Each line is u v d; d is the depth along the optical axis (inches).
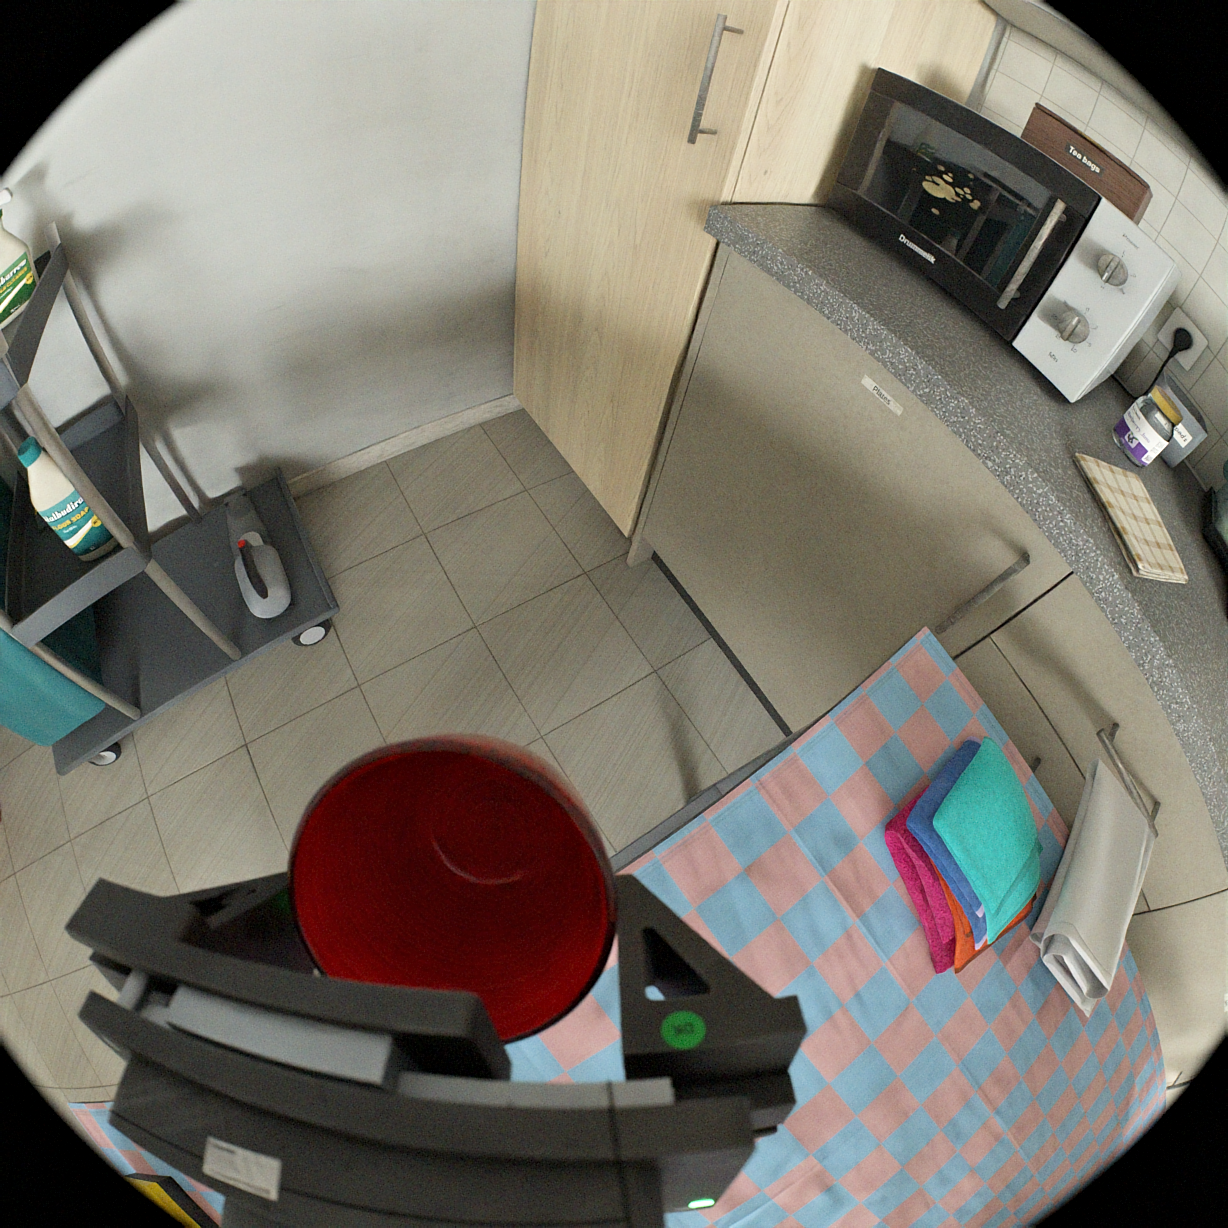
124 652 36.71
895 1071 10.84
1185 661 13.76
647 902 4.20
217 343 34.68
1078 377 18.64
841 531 29.27
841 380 24.46
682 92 21.37
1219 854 12.50
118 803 35.58
